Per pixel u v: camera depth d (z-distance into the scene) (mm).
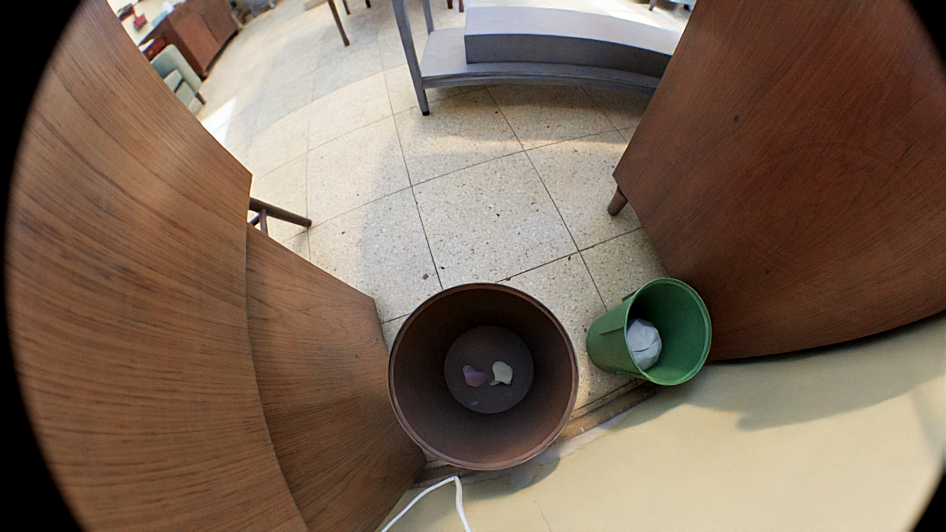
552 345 405
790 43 116
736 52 188
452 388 562
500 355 585
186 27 766
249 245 244
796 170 185
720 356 399
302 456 201
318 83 945
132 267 69
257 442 131
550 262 657
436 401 451
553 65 698
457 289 366
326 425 269
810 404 142
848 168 115
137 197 75
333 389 322
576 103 840
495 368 558
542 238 676
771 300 270
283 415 207
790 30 105
